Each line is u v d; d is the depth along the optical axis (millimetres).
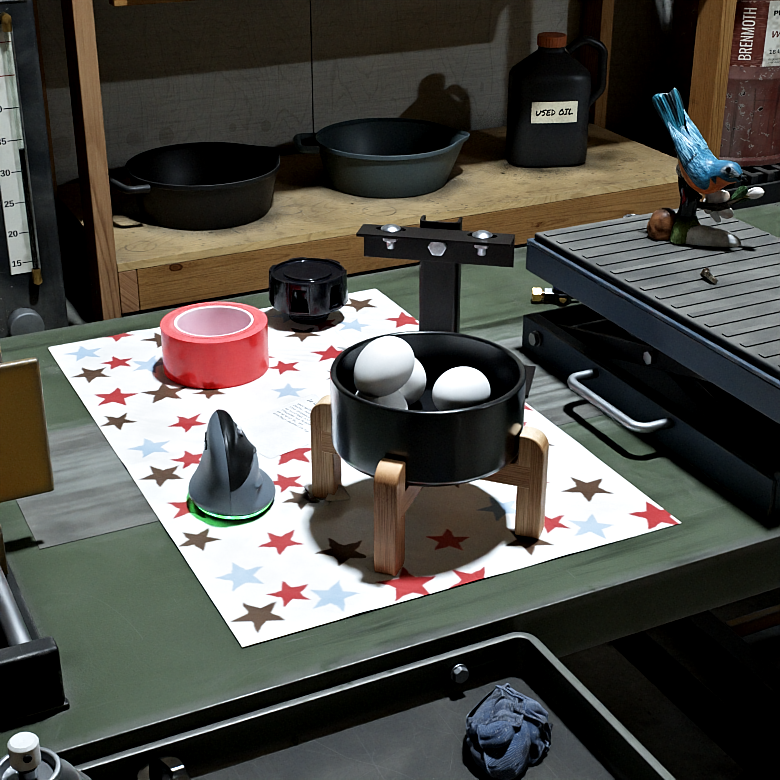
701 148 1338
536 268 1408
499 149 3375
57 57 3005
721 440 1194
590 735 964
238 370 1373
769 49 3343
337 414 1079
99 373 1409
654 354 1287
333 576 1065
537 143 3199
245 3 3146
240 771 940
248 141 3286
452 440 1038
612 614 1073
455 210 2946
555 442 1271
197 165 3051
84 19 2433
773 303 1232
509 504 1170
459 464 1049
